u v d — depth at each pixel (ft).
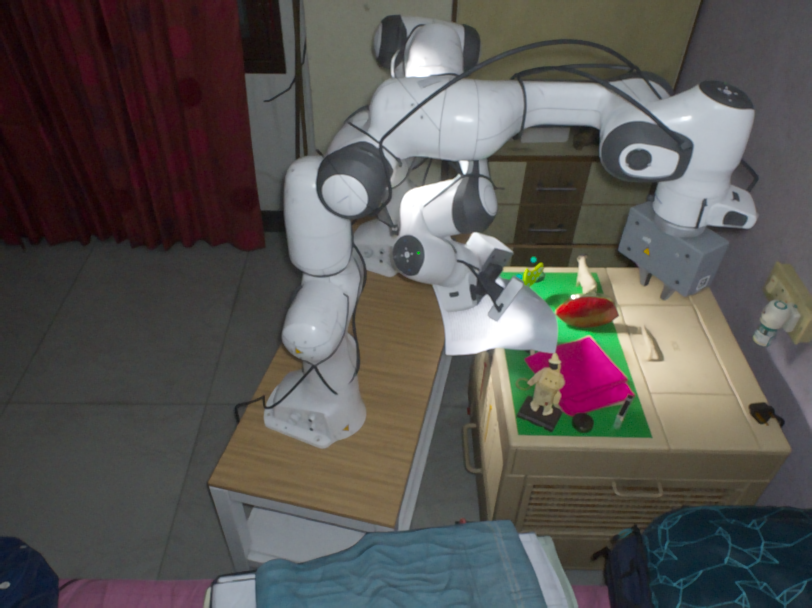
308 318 3.796
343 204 3.138
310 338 3.779
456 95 2.946
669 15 6.403
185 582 3.822
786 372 4.979
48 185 7.973
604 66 3.096
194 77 7.070
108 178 7.893
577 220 7.527
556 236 7.680
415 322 5.581
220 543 5.695
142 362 7.185
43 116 7.520
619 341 4.880
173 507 5.938
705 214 3.007
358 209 3.161
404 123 3.006
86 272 8.263
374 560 3.538
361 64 6.746
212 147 7.613
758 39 5.417
